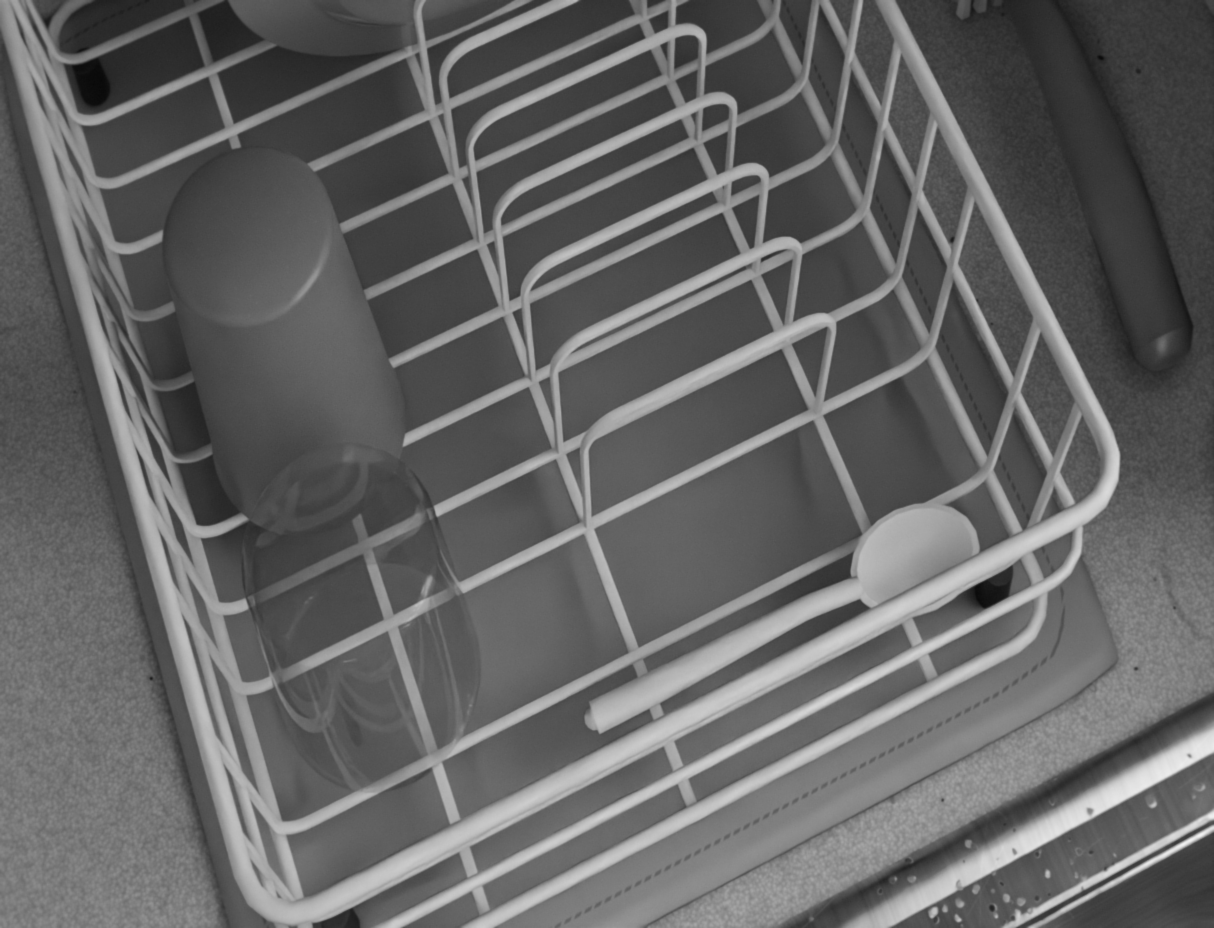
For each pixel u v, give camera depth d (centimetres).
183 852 73.7
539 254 82.7
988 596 74.7
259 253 66.3
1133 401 79.1
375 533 78.1
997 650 72.4
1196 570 76.2
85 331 67.8
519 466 76.3
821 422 76.7
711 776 73.6
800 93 85.1
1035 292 66.5
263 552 78.0
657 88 85.7
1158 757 73.0
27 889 73.5
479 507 78.3
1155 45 85.7
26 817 74.6
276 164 67.6
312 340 67.5
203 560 75.3
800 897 72.0
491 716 74.9
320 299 66.7
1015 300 81.2
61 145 76.8
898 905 71.3
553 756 74.2
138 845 73.9
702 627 73.5
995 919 71.1
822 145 84.0
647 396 68.7
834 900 71.6
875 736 73.9
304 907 59.5
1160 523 77.0
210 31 88.0
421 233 83.4
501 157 81.9
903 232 76.1
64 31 88.4
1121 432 78.6
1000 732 73.7
